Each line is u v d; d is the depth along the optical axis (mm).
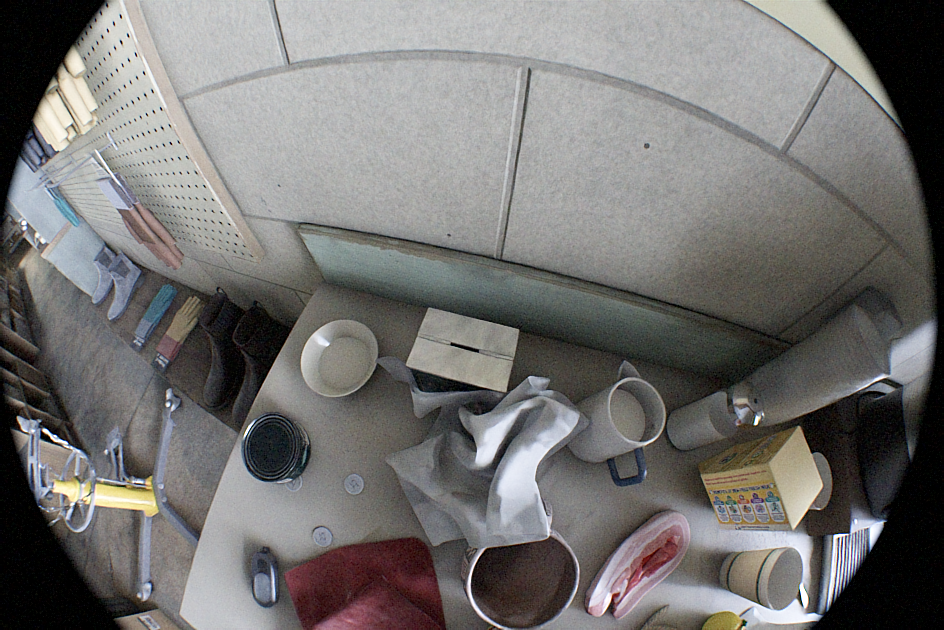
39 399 730
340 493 280
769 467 160
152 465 895
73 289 1504
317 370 357
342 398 344
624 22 110
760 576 143
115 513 683
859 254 132
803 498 135
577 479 296
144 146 244
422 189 265
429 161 237
